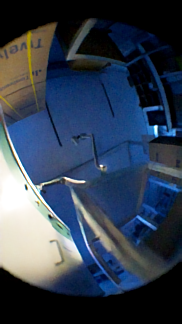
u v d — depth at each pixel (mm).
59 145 1980
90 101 2085
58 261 172
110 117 2428
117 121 2561
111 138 2564
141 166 485
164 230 152
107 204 469
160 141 838
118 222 584
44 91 642
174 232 124
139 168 478
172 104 1340
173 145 643
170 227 149
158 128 2607
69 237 510
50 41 145
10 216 151
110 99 2324
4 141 312
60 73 1471
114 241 124
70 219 2467
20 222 176
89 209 228
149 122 1960
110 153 2547
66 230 571
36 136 1719
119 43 795
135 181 550
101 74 2033
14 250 78
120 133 2686
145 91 1656
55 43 627
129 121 2789
